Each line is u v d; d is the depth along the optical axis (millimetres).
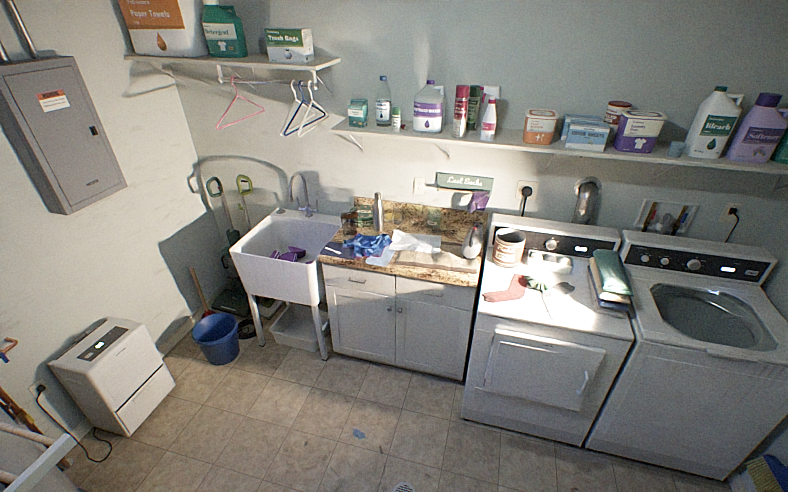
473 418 2311
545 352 1830
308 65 1927
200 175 2851
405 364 2556
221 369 2670
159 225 2564
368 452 2195
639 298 1900
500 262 2106
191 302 2961
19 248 1813
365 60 2133
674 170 2029
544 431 2206
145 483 2047
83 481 2053
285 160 2615
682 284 1995
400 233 2403
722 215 2082
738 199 2025
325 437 2267
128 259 2379
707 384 1727
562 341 1793
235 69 2357
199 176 2843
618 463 2154
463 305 2154
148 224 2480
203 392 2515
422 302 2227
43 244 1909
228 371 2656
